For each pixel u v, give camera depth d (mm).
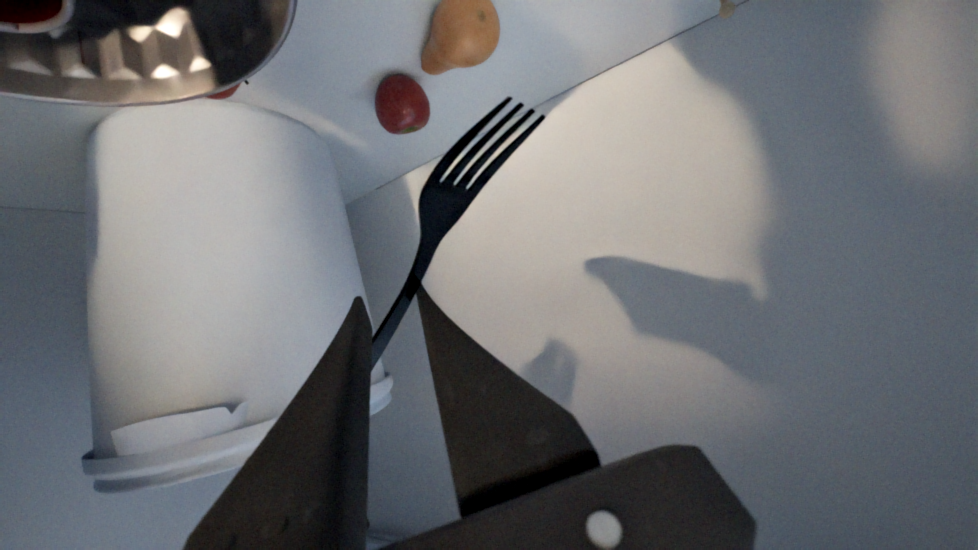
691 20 466
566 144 576
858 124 400
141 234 374
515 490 78
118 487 342
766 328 450
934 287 372
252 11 235
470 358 114
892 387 391
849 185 406
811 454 430
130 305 363
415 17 374
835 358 417
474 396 98
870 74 392
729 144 465
